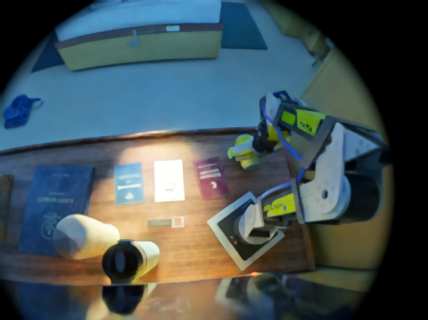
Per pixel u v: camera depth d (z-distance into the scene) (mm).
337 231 513
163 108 1755
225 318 121
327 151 198
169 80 1861
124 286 249
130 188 625
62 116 1738
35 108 1779
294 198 257
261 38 2089
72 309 148
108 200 614
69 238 384
